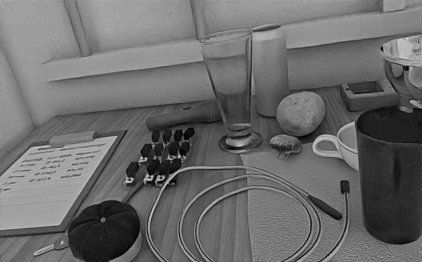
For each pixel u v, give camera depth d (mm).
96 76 842
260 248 363
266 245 365
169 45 730
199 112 671
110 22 775
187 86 813
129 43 790
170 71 803
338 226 373
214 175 510
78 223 381
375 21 642
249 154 543
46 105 906
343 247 345
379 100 603
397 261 316
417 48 543
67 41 813
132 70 819
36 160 662
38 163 648
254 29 631
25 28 816
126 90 846
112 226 370
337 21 653
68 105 894
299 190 432
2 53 851
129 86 839
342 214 388
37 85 882
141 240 403
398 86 479
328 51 724
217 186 483
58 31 805
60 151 681
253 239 376
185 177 520
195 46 721
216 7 722
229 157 551
